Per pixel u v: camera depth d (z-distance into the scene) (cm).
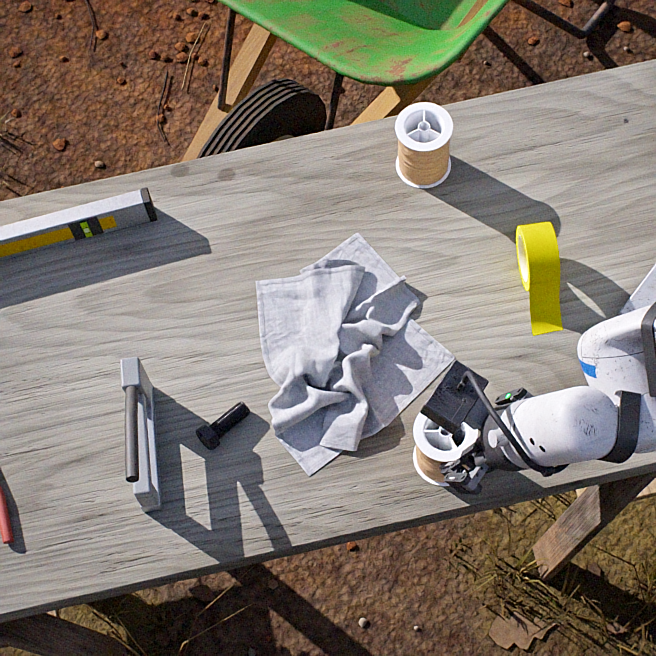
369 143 182.7
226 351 170.4
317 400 163.0
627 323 129.3
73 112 279.6
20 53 286.8
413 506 160.2
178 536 160.2
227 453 164.4
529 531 235.6
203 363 169.8
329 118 230.3
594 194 177.3
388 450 163.4
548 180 178.6
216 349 170.6
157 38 286.8
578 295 171.1
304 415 163.3
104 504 162.4
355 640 229.1
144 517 161.5
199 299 173.8
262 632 230.6
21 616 159.7
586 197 177.2
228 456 164.2
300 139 183.6
